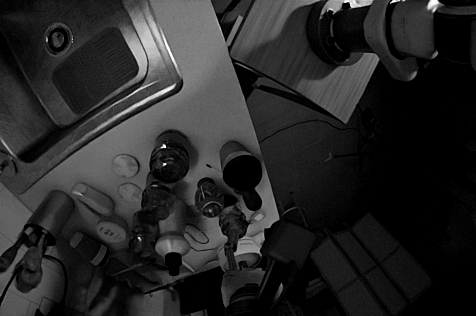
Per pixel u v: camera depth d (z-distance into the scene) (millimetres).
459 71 1716
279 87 1215
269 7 277
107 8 253
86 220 351
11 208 229
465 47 100
